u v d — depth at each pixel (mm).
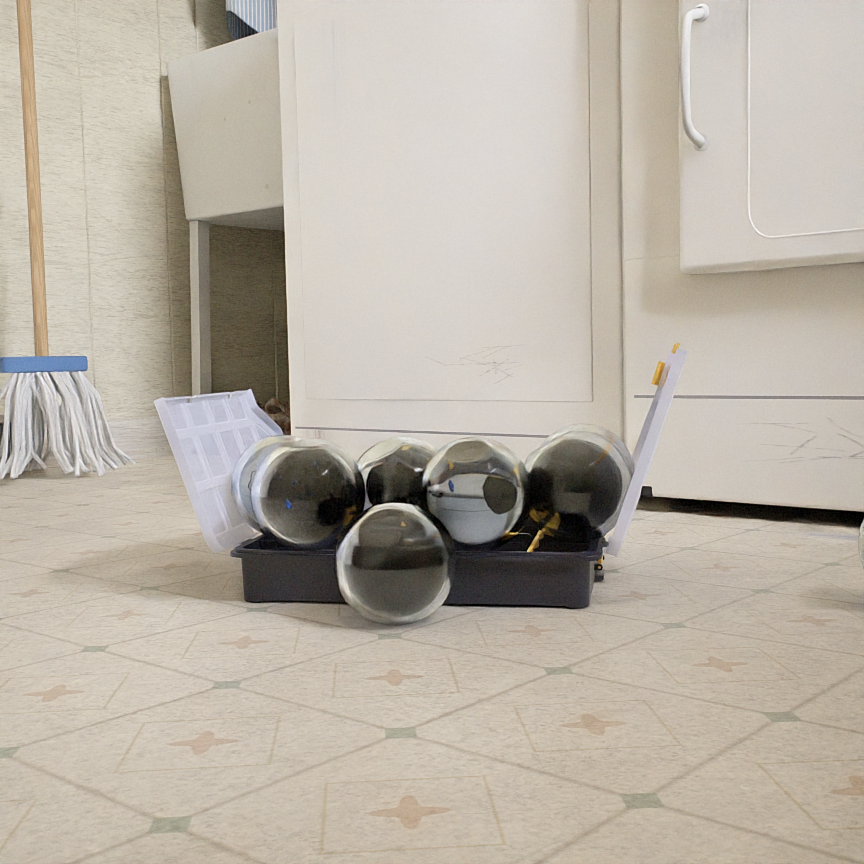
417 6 1707
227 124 2339
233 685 718
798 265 1279
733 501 1377
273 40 2217
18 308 2264
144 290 2485
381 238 1787
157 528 1409
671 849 469
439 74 1687
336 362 1873
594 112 1516
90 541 1319
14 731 641
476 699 677
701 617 873
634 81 1429
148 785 553
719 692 681
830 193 1244
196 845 483
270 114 2249
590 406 1550
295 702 679
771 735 604
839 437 1284
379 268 1794
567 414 1576
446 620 881
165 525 1433
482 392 1671
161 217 2514
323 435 1908
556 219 1565
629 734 610
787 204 1276
